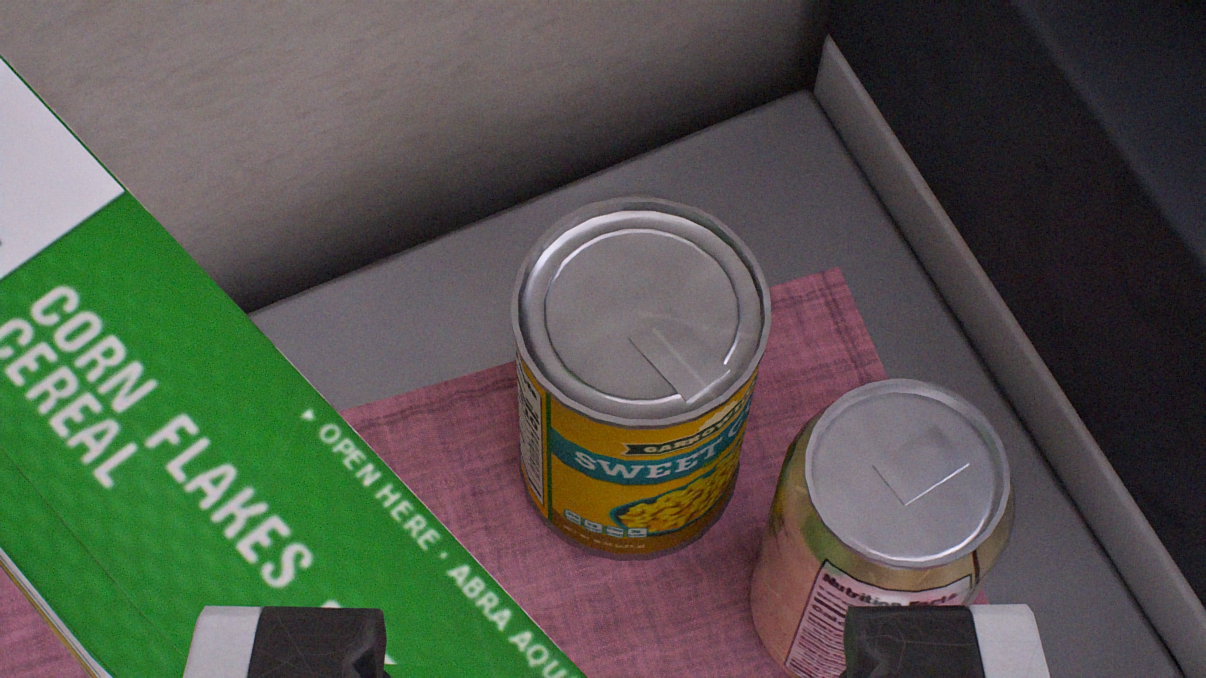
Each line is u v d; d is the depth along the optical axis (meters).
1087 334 0.587
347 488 0.331
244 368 0.341
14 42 0.532
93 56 0.552
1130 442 0.590
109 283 0.348
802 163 0.702
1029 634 0.150
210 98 0.594
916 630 0.151
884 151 0.678
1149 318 0.547
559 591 0.628
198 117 0.600
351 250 0.713
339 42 0.600
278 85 0.605
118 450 0.334
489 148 0.695
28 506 0.330
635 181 0.698
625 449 0.549
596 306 0.552
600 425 0.538
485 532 0.637
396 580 0.324
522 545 0.635
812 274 0.681
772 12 0.703
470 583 0.323
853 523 0.511
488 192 0.722
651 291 0.554
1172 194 0.517
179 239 0.654
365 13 0.593
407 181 0.689
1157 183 0.519
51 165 0.359
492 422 0.654
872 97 0.668
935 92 0.619
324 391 0.660
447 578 0.324
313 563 0.325
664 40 0.686
